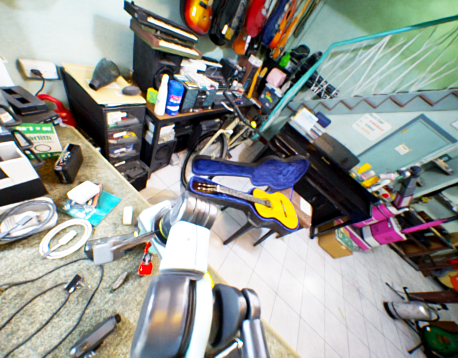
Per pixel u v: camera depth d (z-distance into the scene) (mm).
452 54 2234
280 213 1265
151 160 1289
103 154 1057
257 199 1219
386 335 1793
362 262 2480
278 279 1541
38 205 396
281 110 2949
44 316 318
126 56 1034
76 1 718
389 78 2634
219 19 1006
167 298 114
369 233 2404
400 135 2278
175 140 1438
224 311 126
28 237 373
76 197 416
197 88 1094
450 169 2292
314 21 2774
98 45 887
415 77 2492
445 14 2124
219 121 2002
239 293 122
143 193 1395
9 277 326
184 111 1152
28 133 416
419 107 2055
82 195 425
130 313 379
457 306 3249
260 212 1153
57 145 479
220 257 1386
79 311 344
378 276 2462
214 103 1413
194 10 1029
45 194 432
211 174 1141
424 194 2533
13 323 297
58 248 386
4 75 531
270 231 1446
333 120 2602
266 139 3344
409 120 2167
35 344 295
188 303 119
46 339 304
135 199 551
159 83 1082
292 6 1763
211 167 1121
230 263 1398
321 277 1844
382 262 2807
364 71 2742
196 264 141
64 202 447
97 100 752
